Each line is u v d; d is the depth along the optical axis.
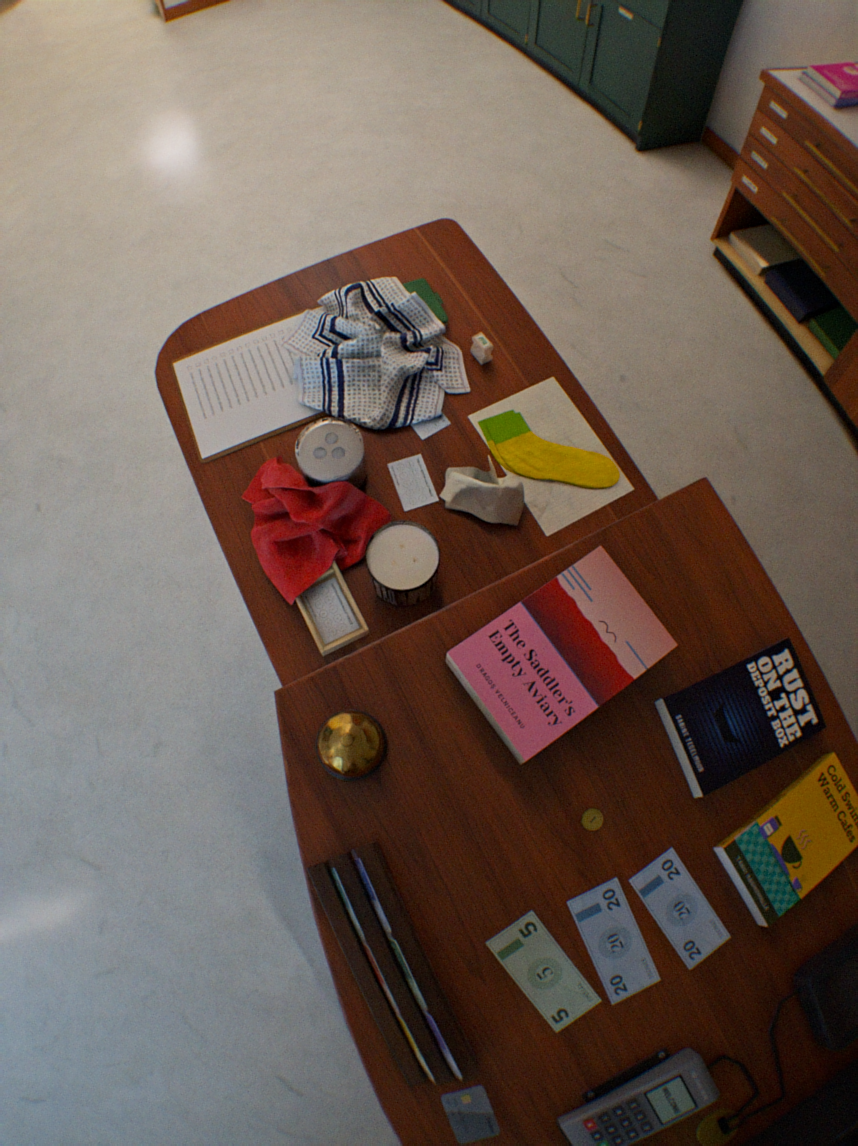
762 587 0.924
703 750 0.828
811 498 1.975
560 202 2.348
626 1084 0.707
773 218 1.765
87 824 1.697
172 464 2.018
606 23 2.055
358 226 2.306
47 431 2.066
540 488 1.146
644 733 0.866
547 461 1.156
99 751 1.759
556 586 0.875
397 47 2.745
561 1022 0.751
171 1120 1.425
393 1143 1.423
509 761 0.858
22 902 1.619
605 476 1.148
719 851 0.802
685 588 0.924
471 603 0.921
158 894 1.644
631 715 0.873
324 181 2.390
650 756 0.856
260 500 1.141
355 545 1.111
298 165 2.427
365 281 1.261
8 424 2.081
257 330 1.246
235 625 1.866
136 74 2.778
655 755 0.857
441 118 2.520
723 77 2.136
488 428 1.176
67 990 1.542
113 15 3.108
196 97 2.642
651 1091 0.671
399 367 1.163
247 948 1.605
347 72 2.663
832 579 1.893
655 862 0.813
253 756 1.760
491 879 0.813
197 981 1.572
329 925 0.796
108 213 2.385
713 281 2.237
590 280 2.224
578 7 2.064
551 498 1.140
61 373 2.136
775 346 2.153
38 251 2.340
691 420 2.054
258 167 2.431
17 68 2.960
